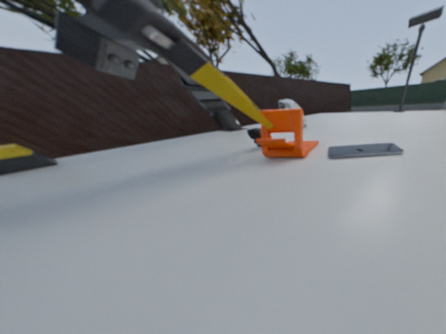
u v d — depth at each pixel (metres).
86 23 0.115
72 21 0.109
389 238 0.089
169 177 0.191
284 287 0.068
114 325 0.060
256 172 0.189
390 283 0.067
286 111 0.207
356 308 0.060
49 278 0.079
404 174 0.160
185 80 0.375
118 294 0.070
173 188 0.163
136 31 0.104
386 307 0.060
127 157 0.293
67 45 0.115
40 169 0.257
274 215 0.113
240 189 0.152
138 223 0.115
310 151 0.255
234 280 0.073
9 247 0.101
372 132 0.365
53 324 0.061
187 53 0.130
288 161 0.218
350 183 0.150
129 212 0.128
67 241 0.102
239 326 0.057
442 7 0.466
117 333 0.058
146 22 0.103
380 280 0.069
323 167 0.190
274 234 0.097
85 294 0.071
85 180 0.199
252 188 0.153
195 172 0.201
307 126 0.524
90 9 0.110
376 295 0.064
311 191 0.141
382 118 0.597
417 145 0.249
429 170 0.165
